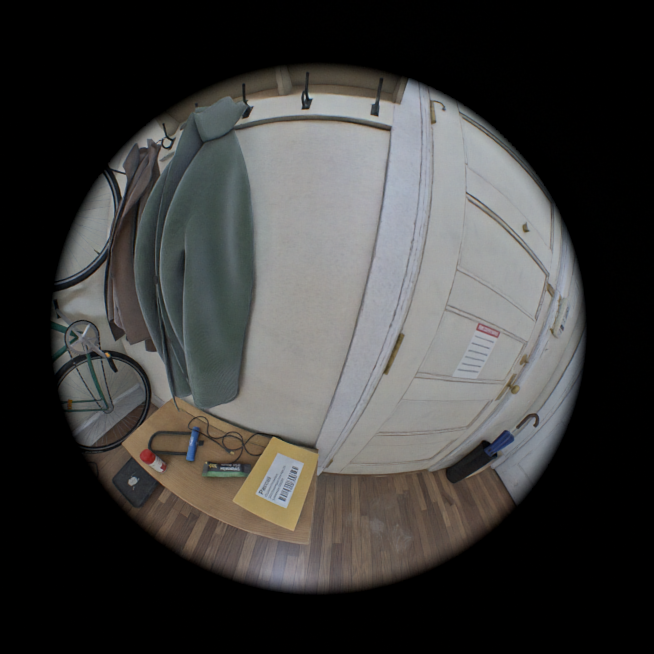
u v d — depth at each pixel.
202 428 0.457
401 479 0.634
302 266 0.299
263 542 0.246
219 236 0.225
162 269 0.158
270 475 0.307
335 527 0.368
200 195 0.159
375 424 0.461
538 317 0.228
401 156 0.164
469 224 0.216
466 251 0.245
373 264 0.265
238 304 0.287
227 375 0.299
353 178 0.217
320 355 0.370
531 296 0.224
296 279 0.311
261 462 0.339
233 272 0.252
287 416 0.478
